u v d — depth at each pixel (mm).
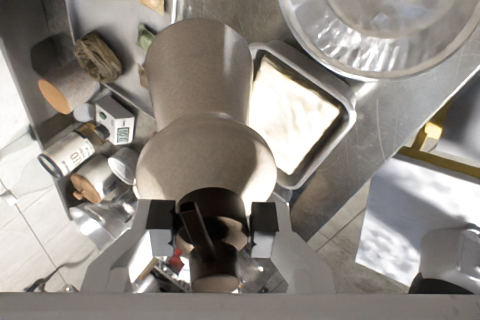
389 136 468
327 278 127
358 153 515
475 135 1003
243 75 224
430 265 670
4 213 1061
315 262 132
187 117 172
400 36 381
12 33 713
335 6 400
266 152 171
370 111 461
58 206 1291
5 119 856
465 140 1028
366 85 441
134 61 676
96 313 105
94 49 659
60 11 711
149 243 144
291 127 495
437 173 629
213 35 227
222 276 138
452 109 993
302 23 395
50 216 1286
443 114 1125
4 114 845
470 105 959
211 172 160
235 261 144
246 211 180
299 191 647
